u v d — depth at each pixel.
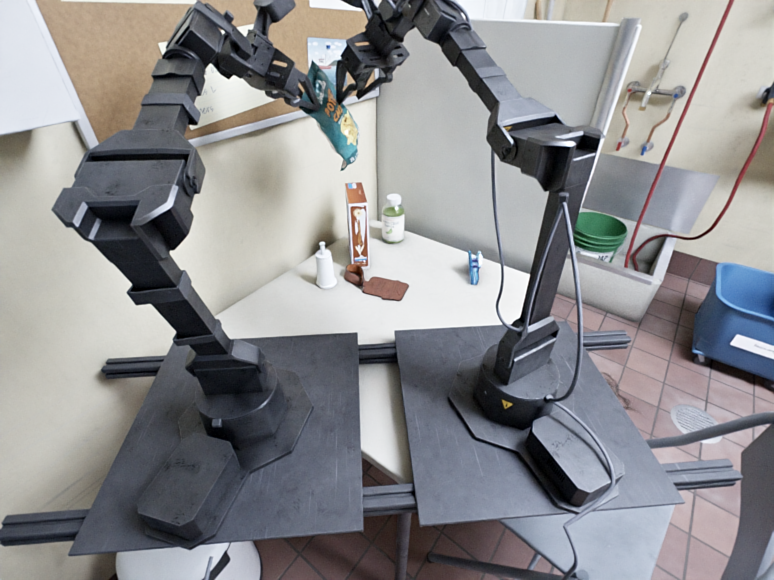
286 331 0.874
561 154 0.425
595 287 2.014
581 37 0.765
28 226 0.603
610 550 0.782
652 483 0.570
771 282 1.688
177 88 0.429
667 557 1.163
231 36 0.527
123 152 0.367
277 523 0.527
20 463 0.722
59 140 0.594
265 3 0.553
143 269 0.361
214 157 0.802
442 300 0.961
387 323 0.895
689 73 1.851
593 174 2.316
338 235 1.222
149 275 0.369
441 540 1.199
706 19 1.733
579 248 2.145
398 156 1.174
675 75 1.885
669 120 1.981
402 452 0.646
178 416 0.658
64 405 0.747
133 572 0.818
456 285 1.009
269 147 0.899
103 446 0.845
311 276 1.040
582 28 0.757
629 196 2.257
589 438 0.568
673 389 1.651
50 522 0.538
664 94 1.893
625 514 0.835
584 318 2.006
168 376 0.726
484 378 0.632
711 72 1.804
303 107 0.677
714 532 1.217
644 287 1.864
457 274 1.048
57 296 0.670
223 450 0.553
